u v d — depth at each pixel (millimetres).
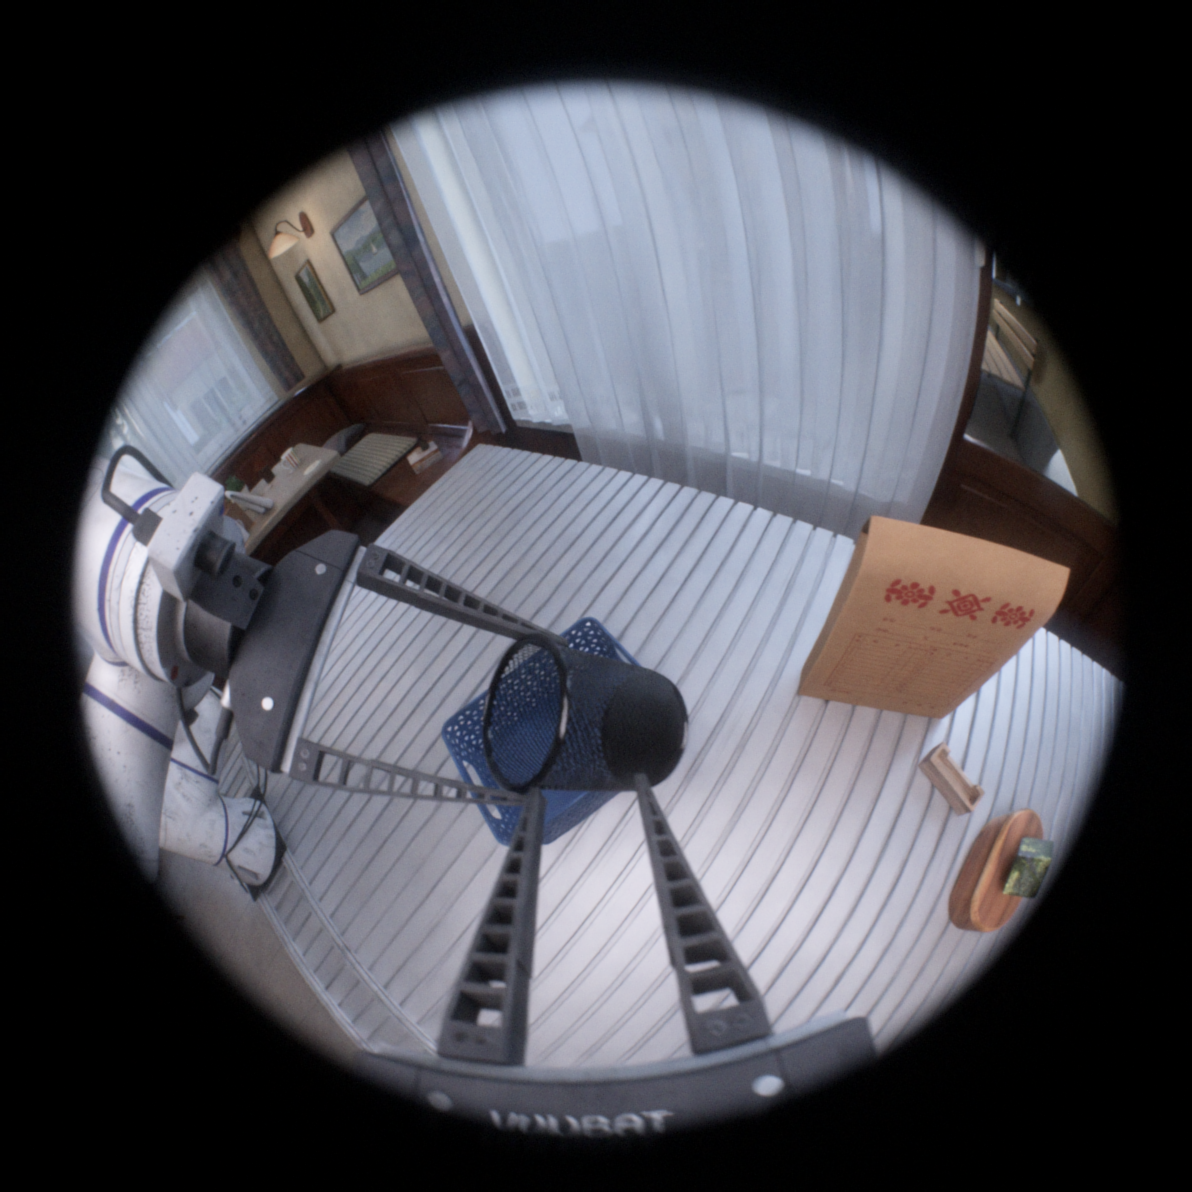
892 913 326
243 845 471
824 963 318
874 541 286
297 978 855
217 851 410
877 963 293
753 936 371
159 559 73
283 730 137
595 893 451
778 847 431
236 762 708
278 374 1802
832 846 409
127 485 94
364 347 1739
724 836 468
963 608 281
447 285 1116
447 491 1070
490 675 686
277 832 553
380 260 1094
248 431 1885
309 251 1167
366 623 850
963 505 934
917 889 336
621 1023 338
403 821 561
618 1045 308
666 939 94
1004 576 236
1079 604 710
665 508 827
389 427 2228
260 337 1562
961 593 270
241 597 130
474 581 829
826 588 623
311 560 172
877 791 438
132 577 89
